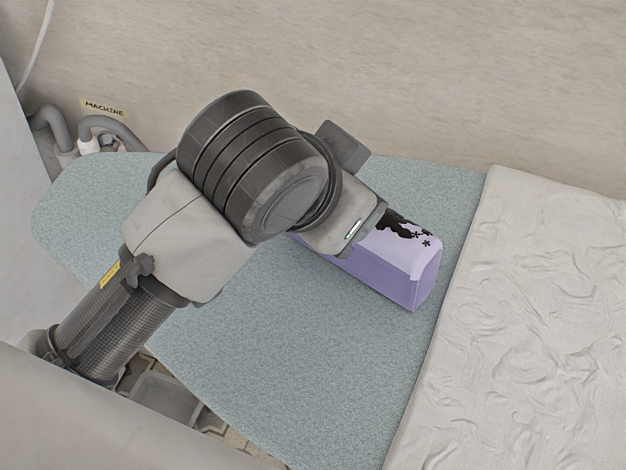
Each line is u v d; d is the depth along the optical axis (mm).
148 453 113
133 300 482
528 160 861
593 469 628
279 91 927
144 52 965
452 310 713
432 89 837
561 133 816
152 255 466
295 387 672
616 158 814
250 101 477
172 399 1615
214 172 464
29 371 122
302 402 664
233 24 875
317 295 727
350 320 711
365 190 544
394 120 892
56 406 118
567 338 698
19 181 1103
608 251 754
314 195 491
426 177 812
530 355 688
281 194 459
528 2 718
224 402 664
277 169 451
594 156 822
